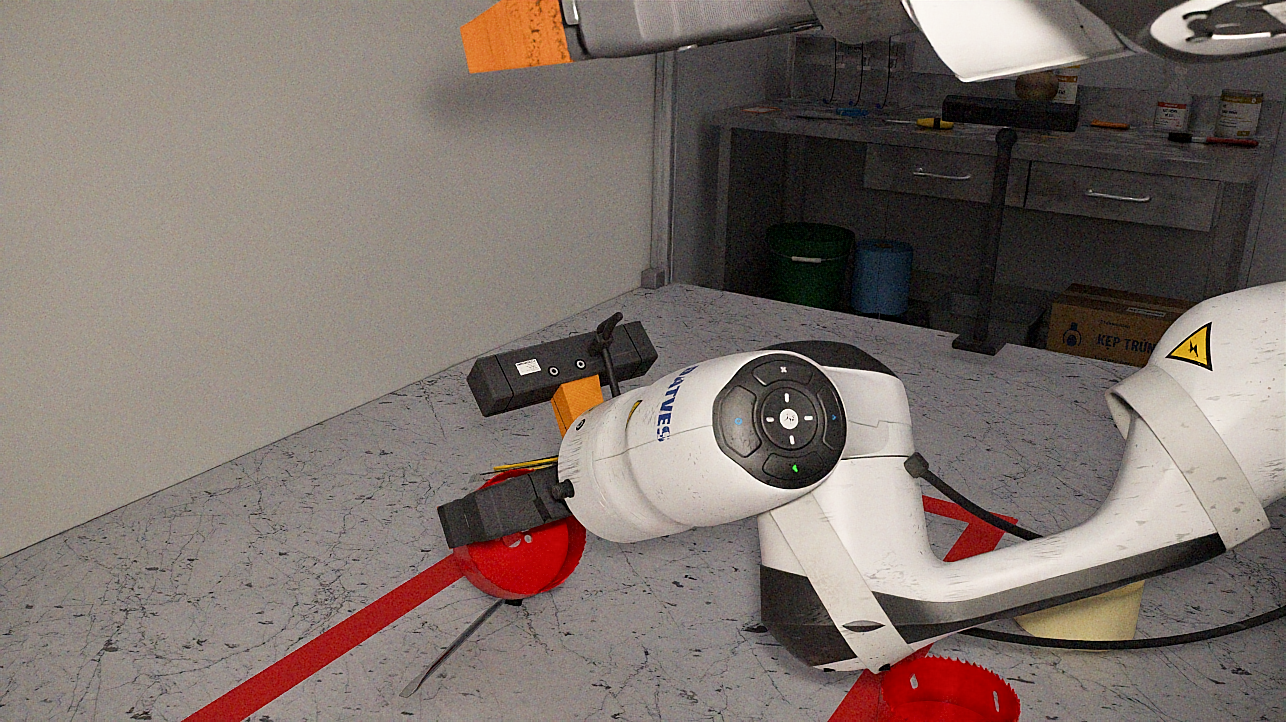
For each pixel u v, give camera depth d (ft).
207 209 3.682
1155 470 1.979
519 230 5.132
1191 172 9.460
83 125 3.265
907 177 10.725
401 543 3.458
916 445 4.260
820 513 2.087
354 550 3.410
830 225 12.796
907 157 10.672
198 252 3.685
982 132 10.660
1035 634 3.073
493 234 4.977
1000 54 1.020
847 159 13.419
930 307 11.576
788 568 2.114
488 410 2.364
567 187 5.388
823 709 2.755
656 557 3.421
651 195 6.068
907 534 2.102
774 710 2.746
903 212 13.253
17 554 3.333
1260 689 2.881
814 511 2.091
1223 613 3.214
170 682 2.783
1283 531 3.692
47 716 2.649
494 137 4.853
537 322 5.394
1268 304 1.965
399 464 3.980
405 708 2.714
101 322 3.436
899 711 2.728
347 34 4.042
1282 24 0.706
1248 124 10.602
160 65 3.437
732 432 1.873
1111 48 0.986
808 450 1.899
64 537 3.435
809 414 1.916
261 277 3.925
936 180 10.594
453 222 4.733
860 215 13.528
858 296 12.602
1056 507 3.809
